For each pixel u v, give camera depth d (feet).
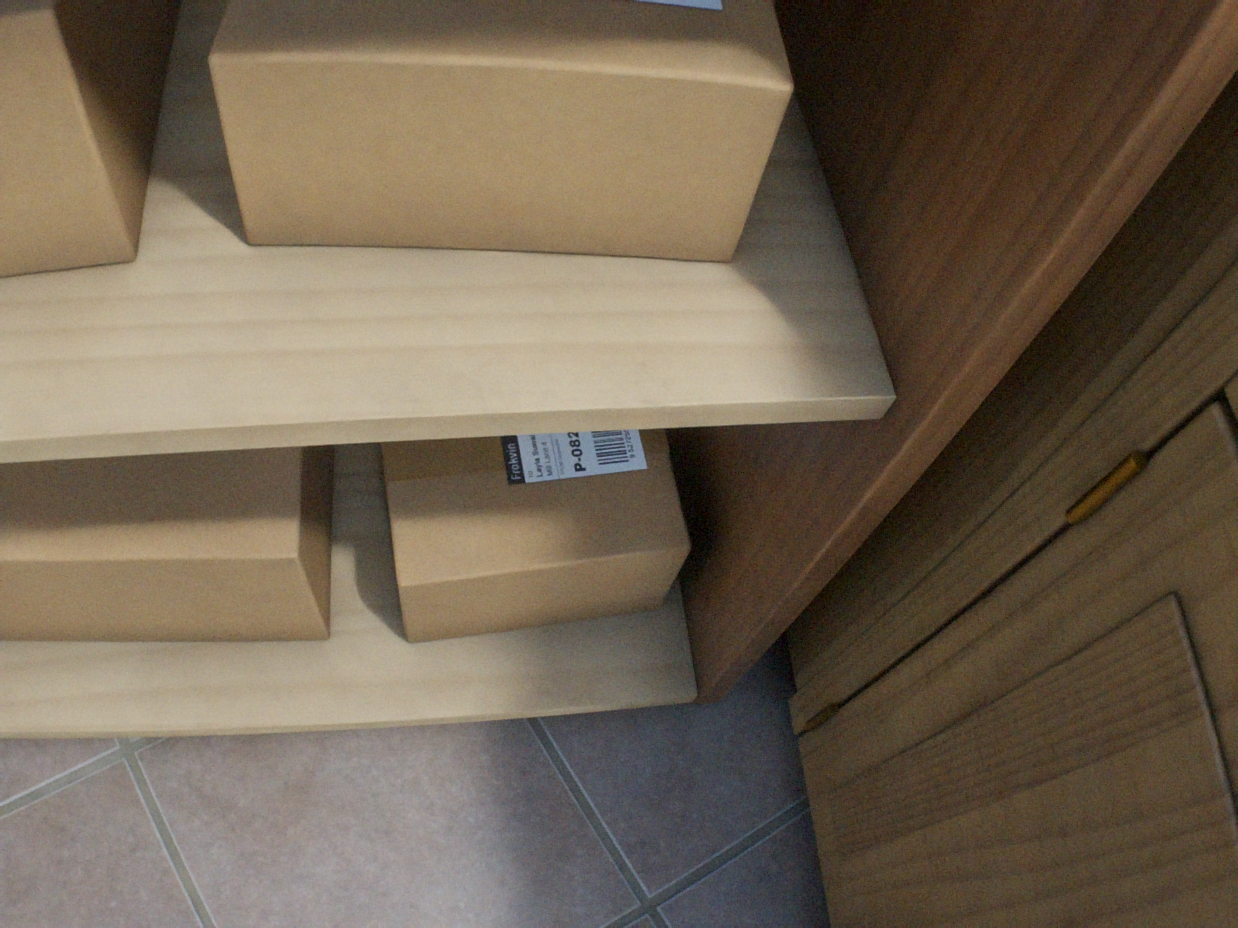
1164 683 1.058
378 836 2.395
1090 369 1.217
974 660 1.536
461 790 2.480
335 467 2.536
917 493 1.732
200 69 1.423
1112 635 1.162
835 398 1.274
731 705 2.679
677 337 1.285
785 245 1.386
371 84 1.040
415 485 2.108
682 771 2.576
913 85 1.165
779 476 1.758
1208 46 0.678
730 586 2.084
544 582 2.137
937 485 1.657
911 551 1.764
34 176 1.056
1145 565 1.113
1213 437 0.985
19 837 2.234
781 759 2.623
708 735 2.632
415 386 1.201
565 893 2.389
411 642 2.329
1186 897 0.990
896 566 1.827
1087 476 1.228
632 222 1.269
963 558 1.566
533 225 1.266
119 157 1.145
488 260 1.305
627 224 1.272
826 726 2.177
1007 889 1.395
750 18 1.118
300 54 0.999
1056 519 1.303
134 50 1.203
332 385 1.187
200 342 1.192
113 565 1.829
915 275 1.214
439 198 1.212
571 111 1.094
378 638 2.341
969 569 1.548
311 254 1.276
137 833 2.299
